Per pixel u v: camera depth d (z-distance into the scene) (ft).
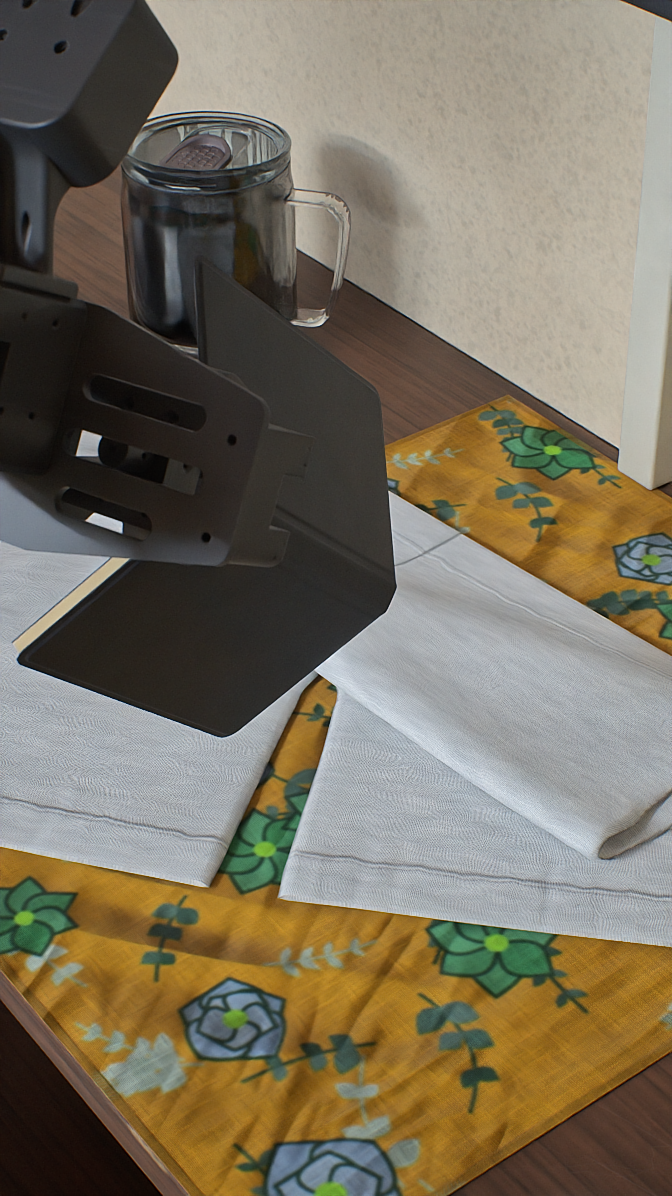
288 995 2.474
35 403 1.708
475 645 2.918
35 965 2.516
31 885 2.626
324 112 3.790
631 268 3.255
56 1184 2.966
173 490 1.676
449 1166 2.270
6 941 2.548
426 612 2.978
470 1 3.331
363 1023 2.437
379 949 2.533
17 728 2.852
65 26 1.639
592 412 3.473
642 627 3.045
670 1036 2.417
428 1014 2.448
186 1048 2.409
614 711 2.812
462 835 2.673
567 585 3.130
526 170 3.377
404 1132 2.308
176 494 1.675
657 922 2.545
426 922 2.569
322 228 3.941
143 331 1.698
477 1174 2.261
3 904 2.599
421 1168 2.268
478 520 3.271
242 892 2.614
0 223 1.670
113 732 2.843
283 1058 2.396
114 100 1.634
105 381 1.778
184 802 2.728
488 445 3.446
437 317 3.740
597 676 2.861
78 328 1.725
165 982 2.492
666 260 3.092
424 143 3.576
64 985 2.489
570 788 2.686
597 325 3.377
